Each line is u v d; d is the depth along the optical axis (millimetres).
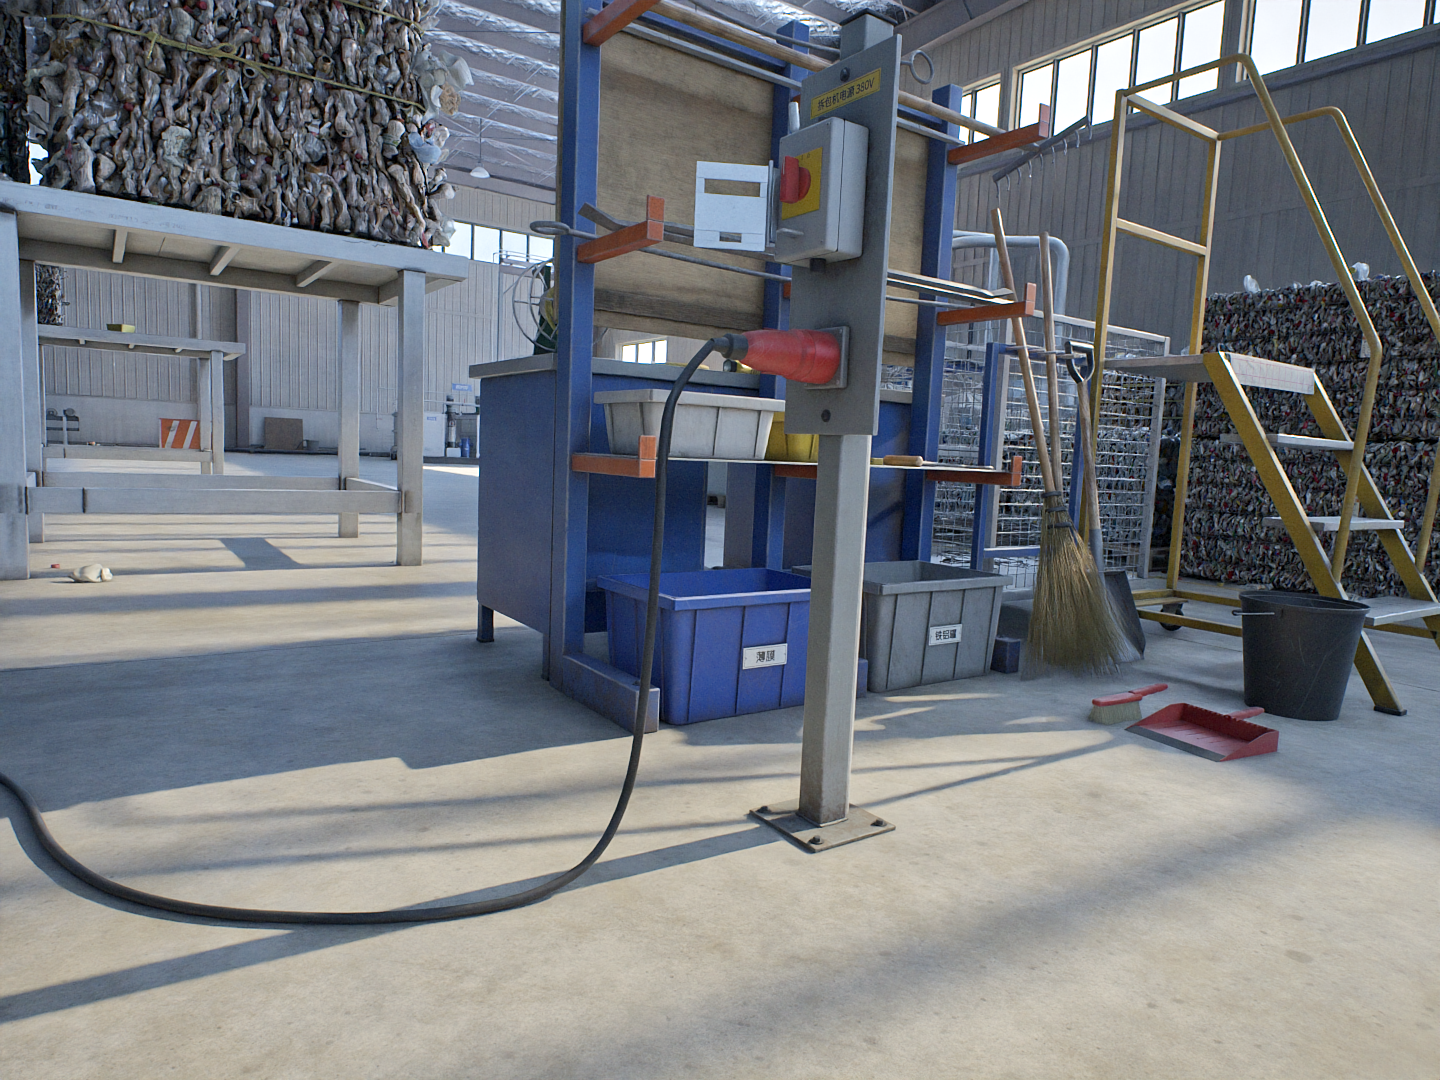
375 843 1385
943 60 16673
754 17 17377
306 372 23878
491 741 1877
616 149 2286
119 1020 948
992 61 15774
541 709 2118
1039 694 2468
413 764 1725
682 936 1161
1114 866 1424
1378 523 2805
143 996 989
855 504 1467
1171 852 1486
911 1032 988
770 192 1407
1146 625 3639
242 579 3740
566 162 2167
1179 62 13263
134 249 4530
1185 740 2093
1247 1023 1033
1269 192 12126
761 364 1343
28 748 1716
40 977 1015
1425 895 1373
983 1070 932
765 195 1408
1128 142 13750
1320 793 1796
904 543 3010
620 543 2447
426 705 2107
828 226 1327
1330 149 11519
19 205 3362
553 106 21450
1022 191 15331
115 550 4413
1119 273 13905
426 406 25775
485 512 2718
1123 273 13866
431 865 1322
